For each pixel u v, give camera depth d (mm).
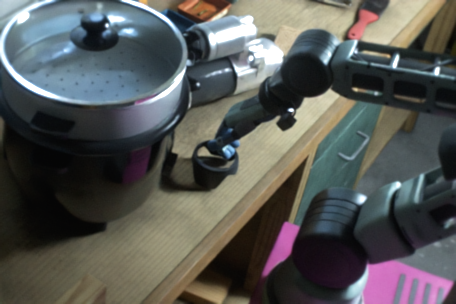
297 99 1149
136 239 1190
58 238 1167
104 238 1182
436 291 1534
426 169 2768
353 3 1813
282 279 1383
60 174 1067
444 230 1181
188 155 1345
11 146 1097
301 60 1097
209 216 1248
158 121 1067
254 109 1199
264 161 1362
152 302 1108
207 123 1414
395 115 2669
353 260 1260
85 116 998
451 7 2539
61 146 1017
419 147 2854
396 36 1740
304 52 1092
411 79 1055
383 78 1071
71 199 1101
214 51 1346
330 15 1756
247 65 1429
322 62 1088
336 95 1535
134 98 1004
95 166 1057
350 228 1266
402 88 1080
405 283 1539
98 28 1037
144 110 1027
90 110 989
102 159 1051
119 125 1021
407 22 1788
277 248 1561
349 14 1772
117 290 1114
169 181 1292
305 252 1287
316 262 1288
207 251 1195
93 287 948
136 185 1118
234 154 1304
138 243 1185
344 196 1318
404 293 1520
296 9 1752
